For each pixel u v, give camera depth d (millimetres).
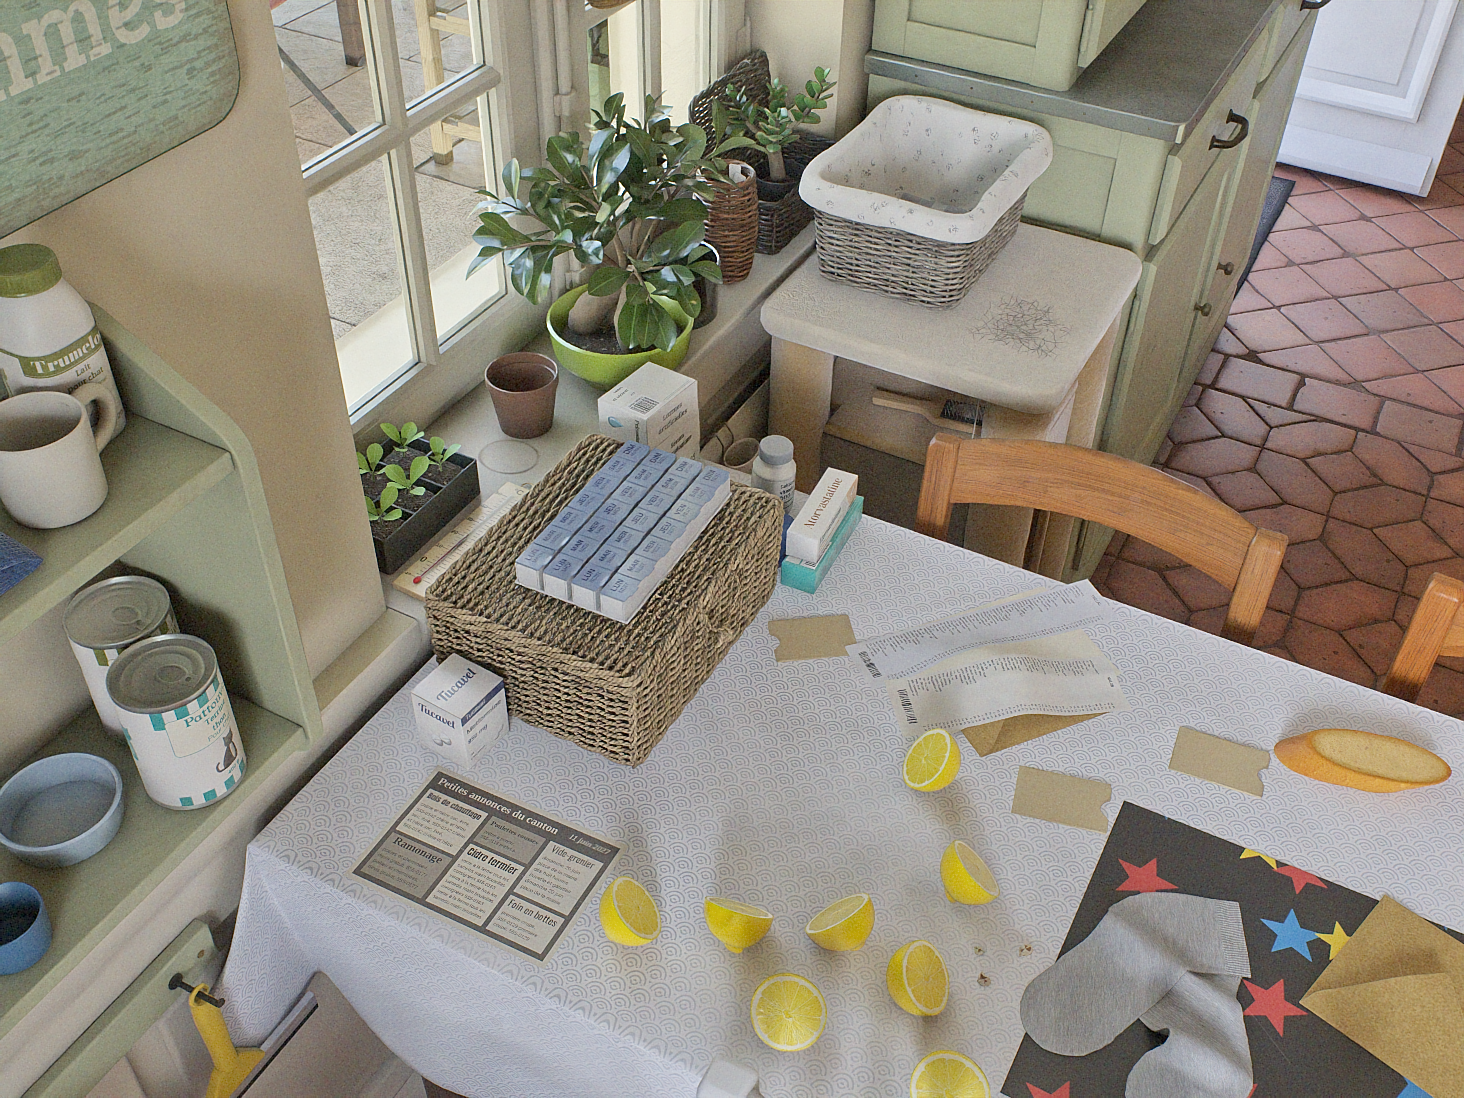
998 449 1624
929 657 1494
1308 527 2882
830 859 1308
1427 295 3567
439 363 1688
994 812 1351
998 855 1314
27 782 1058
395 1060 1790
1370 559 2812
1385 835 1338
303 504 1296
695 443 1701
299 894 1322
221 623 1095
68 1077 1206
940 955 1206
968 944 1243
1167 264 2232
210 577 1062
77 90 921
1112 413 2321
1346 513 2918
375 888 1274
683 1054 1158
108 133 954
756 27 2097
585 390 1774
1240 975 1218
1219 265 2833
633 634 1344
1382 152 3915
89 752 1104
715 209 1893
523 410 1662
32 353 883
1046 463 1615
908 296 1909
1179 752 1408
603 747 1392
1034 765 1396
